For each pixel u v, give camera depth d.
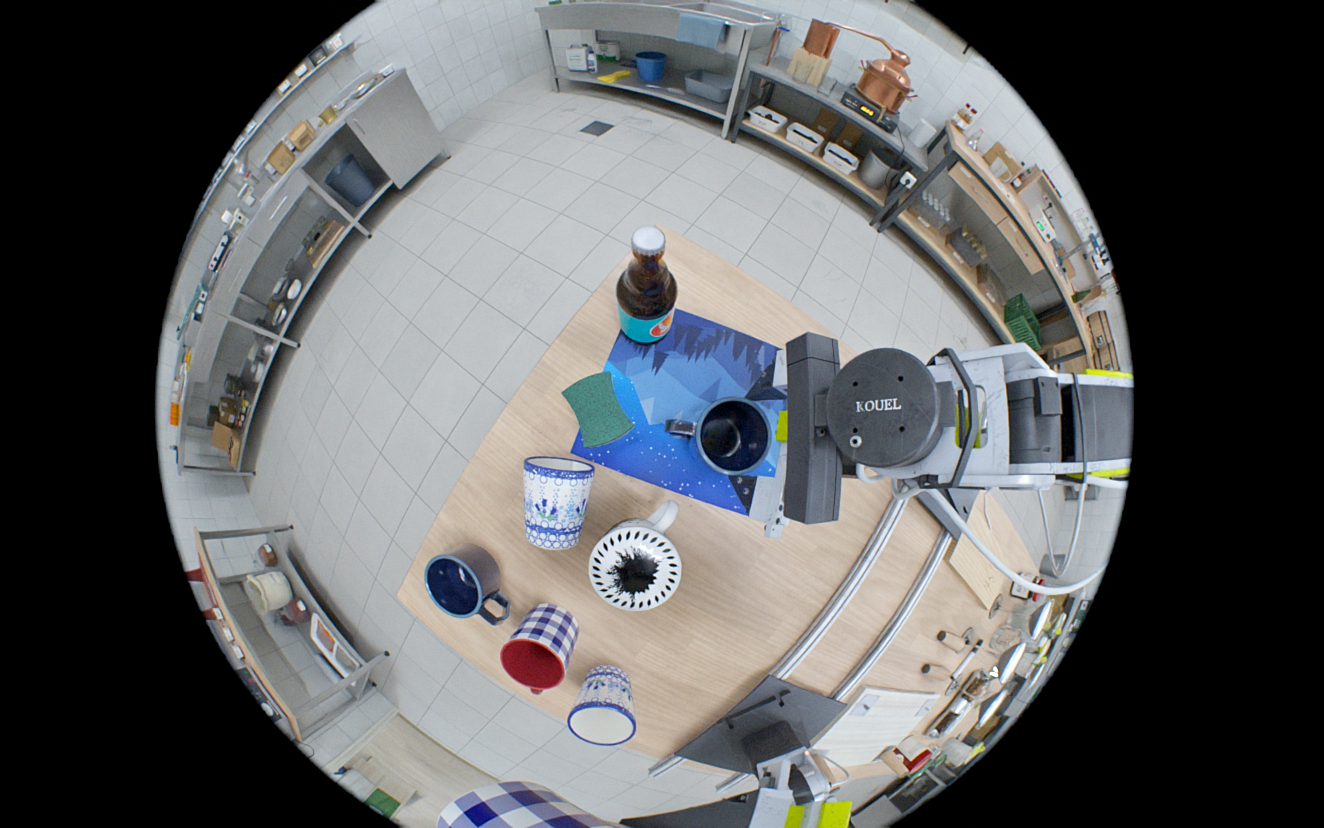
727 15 0.850
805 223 1.456
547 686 0.254
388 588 1.102
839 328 1.347
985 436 0.285
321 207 1.172
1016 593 0.304
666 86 1.442
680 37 0.890
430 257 1.399
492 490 0.381
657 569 0.261
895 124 0.813
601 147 1.539
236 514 0.863
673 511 0.289
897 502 0.364
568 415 0.399
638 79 1.463
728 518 0.379
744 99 1.202
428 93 1.229
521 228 1.421
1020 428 0.090
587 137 1.561
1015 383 0.094
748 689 0.333
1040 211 0.473
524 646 0.313
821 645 0.344
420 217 1.457
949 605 0.343
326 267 1.419
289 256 1.136
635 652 0.346
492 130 1.608
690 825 0.051
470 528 0.371
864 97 0.816
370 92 0.641
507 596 0.356
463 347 1.309
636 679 0.338
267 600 0.602
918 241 1.292
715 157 1.534
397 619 1.072
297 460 1.190
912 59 0.492
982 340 1.379
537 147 1.548
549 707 0.324
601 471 0.387
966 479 0.101
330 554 1.107
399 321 1.333
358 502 1.172
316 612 0.839
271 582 0.702
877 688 0.311
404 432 1.239
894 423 0.112
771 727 0.282
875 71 0.626
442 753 0.879
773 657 0.343
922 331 1.364
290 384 1.270
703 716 0.324
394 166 1.218
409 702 0.960
